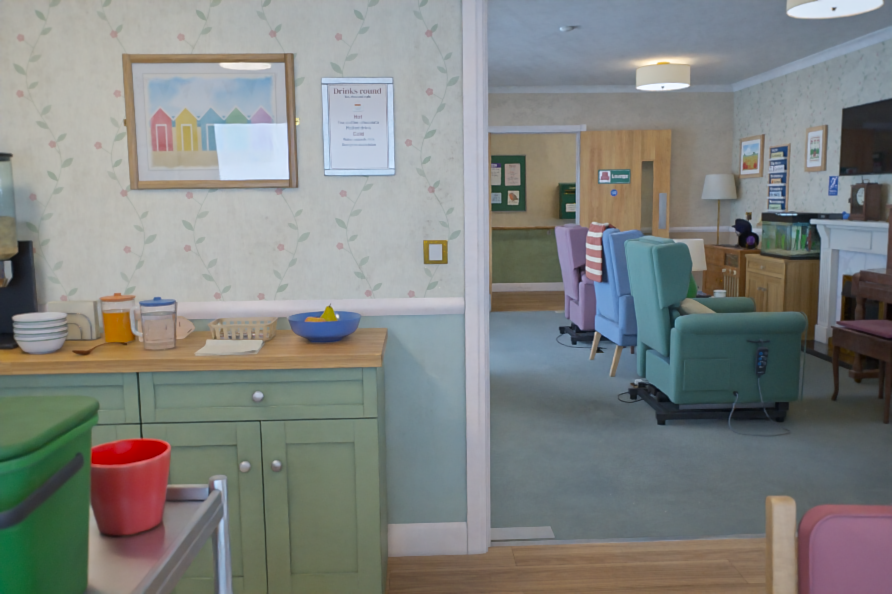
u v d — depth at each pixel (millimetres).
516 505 3329
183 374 2280
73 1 2591
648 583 2643
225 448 2320
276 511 2343
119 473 929
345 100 2666
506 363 6202
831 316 6561
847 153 6349
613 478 3635
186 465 2321
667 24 5634
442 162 2711
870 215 5948
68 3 2591
